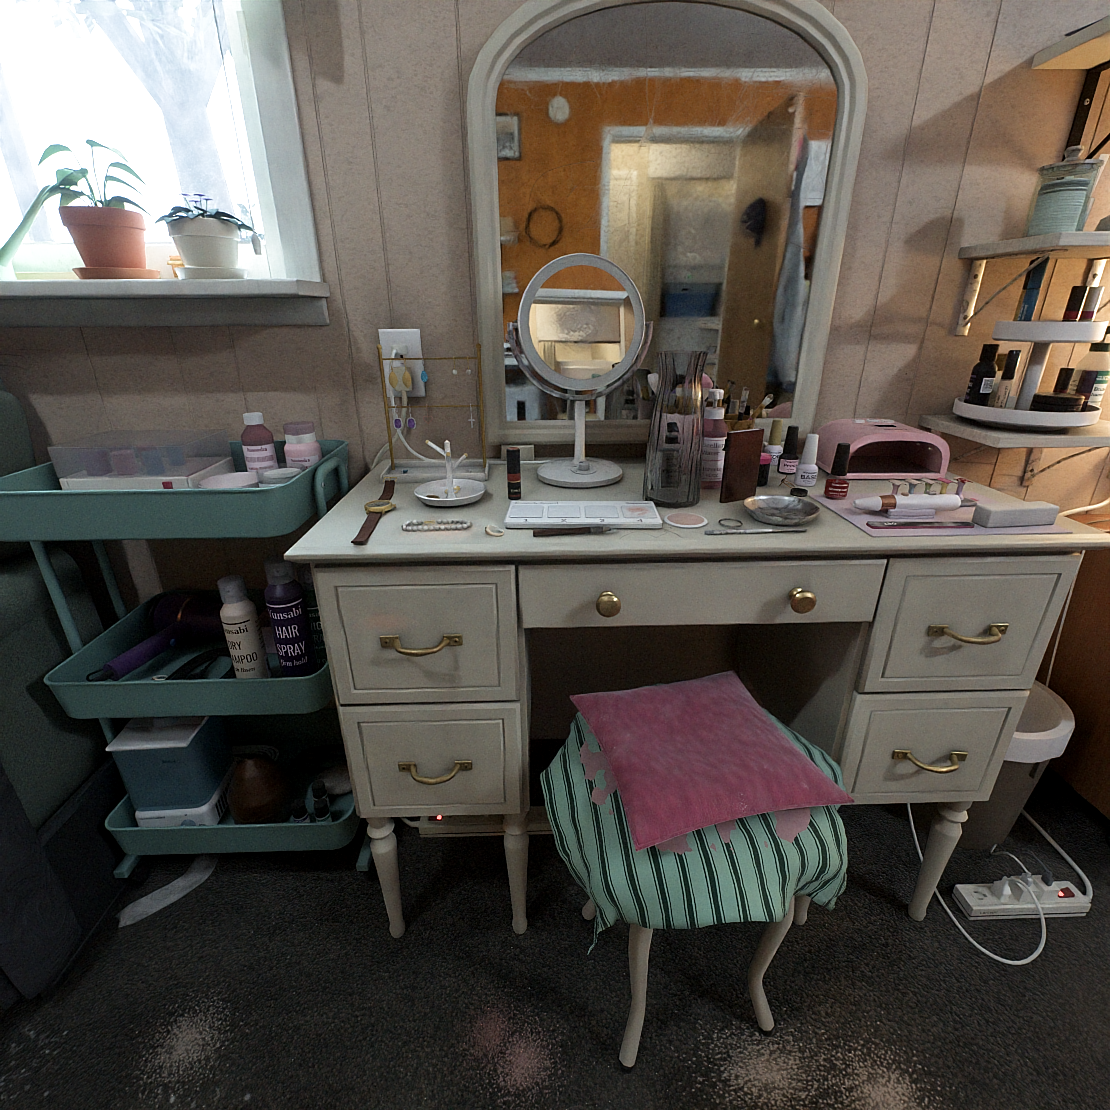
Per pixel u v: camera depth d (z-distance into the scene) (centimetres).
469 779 81.7
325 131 87.5
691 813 63.5
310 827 98.5
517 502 78.7
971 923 100.5
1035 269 87.4
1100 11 84.5
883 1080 80.1
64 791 97.0
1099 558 107.3
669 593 71.0
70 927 91.0
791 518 70.2
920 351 102.6
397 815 84.0
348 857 113.4
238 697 88.0
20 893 83.5
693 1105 77.7
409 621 71.5
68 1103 78.2
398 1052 83.4
